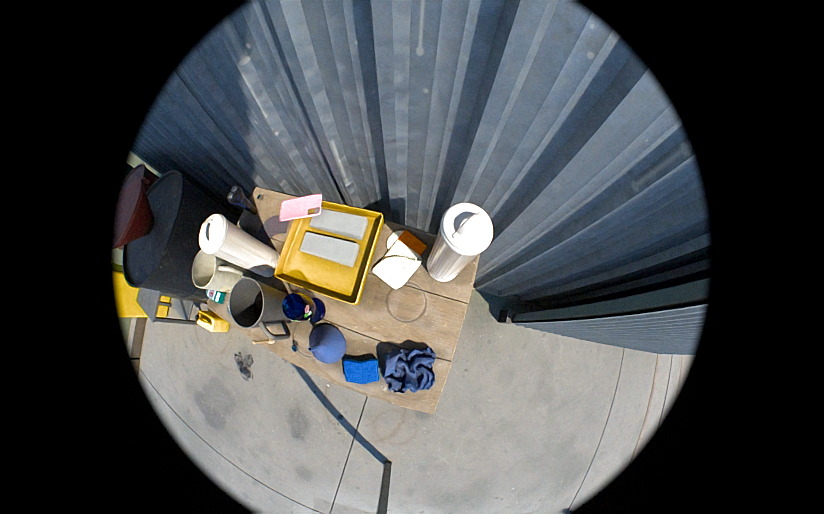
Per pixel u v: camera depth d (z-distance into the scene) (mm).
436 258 525
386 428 1226
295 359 585
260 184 893
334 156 554
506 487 1039
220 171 883
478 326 1458
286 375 1299
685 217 245
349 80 331
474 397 1308
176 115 411
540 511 905
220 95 360
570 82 207
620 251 482
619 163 281
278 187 857
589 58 158
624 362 1335
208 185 1206
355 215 692
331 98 383
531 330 1450
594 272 732
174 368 1168
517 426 1225
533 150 368
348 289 654
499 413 1265
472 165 445
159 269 479
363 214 717
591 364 1352
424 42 233
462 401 1299
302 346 599
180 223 543
